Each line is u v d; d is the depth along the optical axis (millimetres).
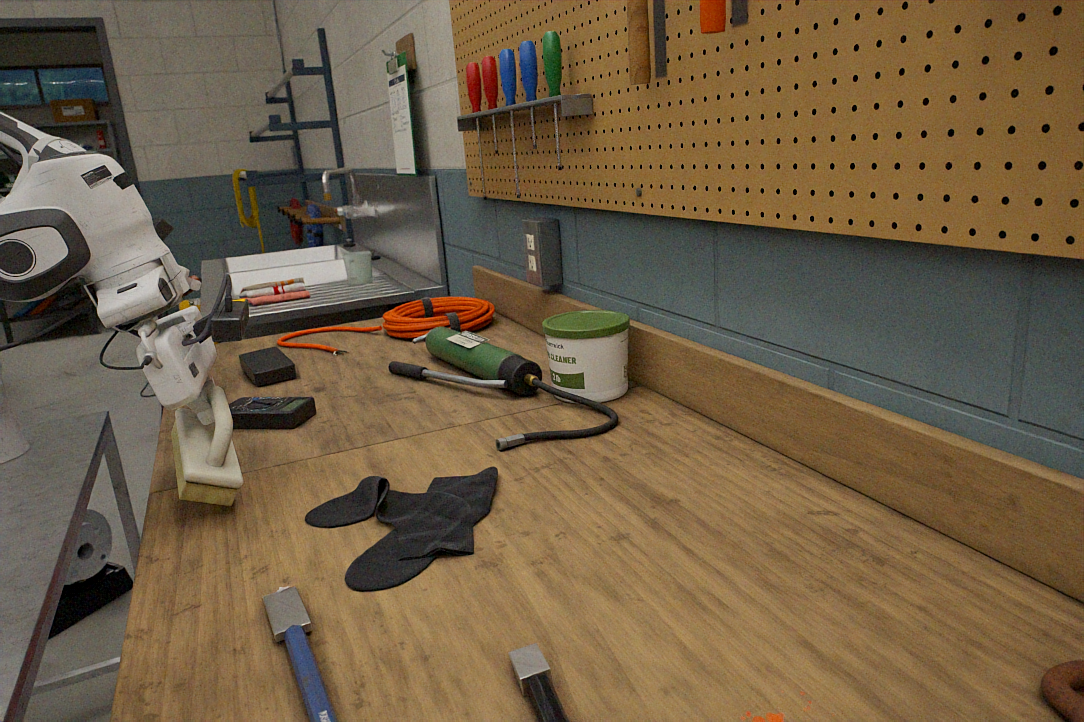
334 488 878
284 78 3651
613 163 1104
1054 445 596
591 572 668
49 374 5167
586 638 580
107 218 795
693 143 916
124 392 4601
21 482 1355
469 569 688
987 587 604
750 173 830
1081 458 578
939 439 669
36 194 772
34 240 760
